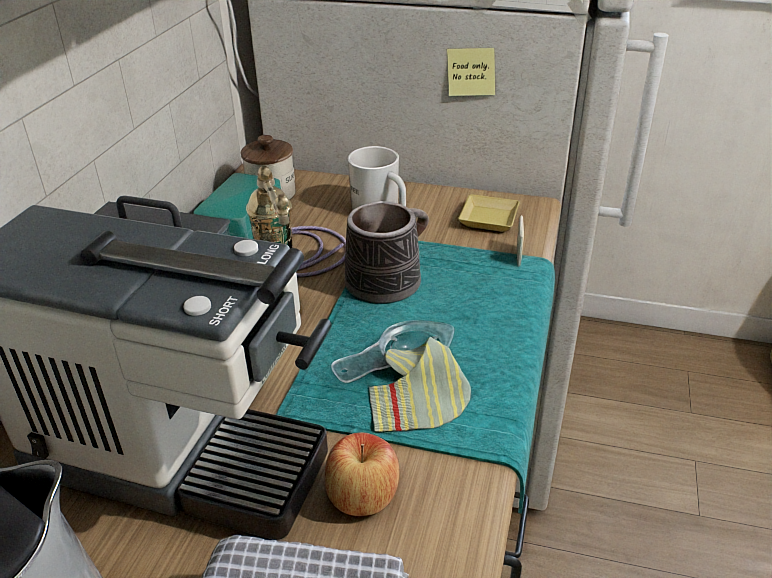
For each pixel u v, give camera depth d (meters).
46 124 0.862
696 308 2.318
